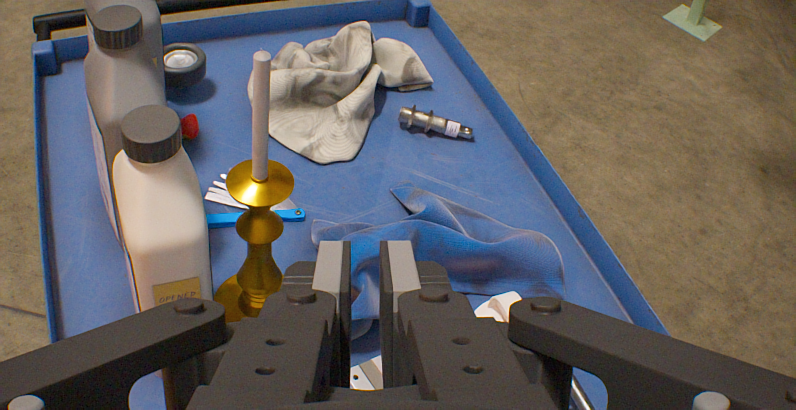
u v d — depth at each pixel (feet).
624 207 6.996
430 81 3.078
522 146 2.855
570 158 7.408
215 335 0.404
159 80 2.051
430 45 3.351
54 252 2.287
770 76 9.147
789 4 10.894
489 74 8.258
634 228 6.810
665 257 6.589
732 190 7.379
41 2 8.390
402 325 0.405
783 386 0.313
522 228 2.613
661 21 9.711
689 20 9.775
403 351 0.400
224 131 2.790
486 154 2.868
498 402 0.263
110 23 1.919
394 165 2.764
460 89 3.142
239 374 0.301
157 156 1.638
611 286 2.452
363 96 2.846
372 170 2.732
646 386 0.345
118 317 2.152
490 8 9.295
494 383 0.296
